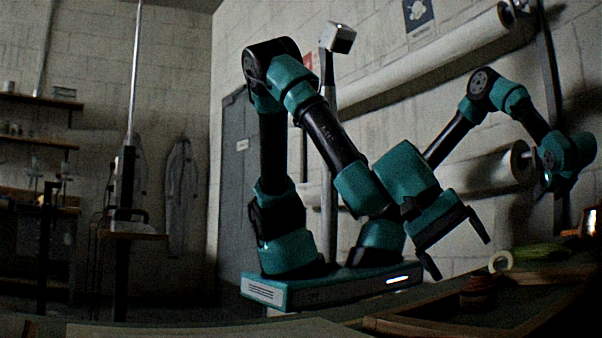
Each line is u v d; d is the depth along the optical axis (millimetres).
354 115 2293
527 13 1180
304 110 790
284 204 1082
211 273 3895
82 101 4597
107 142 4484
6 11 4783
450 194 545
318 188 2099
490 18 1238
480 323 369
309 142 2713
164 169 4501
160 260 4088
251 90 970
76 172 4282
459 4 1643
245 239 3329
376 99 2127
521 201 1106
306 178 2643
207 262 4068
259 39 3834
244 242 3334
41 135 4193
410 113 1846
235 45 4413
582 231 558
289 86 830
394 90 1997
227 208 3853
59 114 4483
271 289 981
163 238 1780
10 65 4560
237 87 4174
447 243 1393
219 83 4718
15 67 4565
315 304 915
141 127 4631
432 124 1684
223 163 4180
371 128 2118
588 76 953
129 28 5047
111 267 3952
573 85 1010
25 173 4122
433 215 544
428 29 1821
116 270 1953
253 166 3487
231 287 3360
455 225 541
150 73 4894
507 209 1157
